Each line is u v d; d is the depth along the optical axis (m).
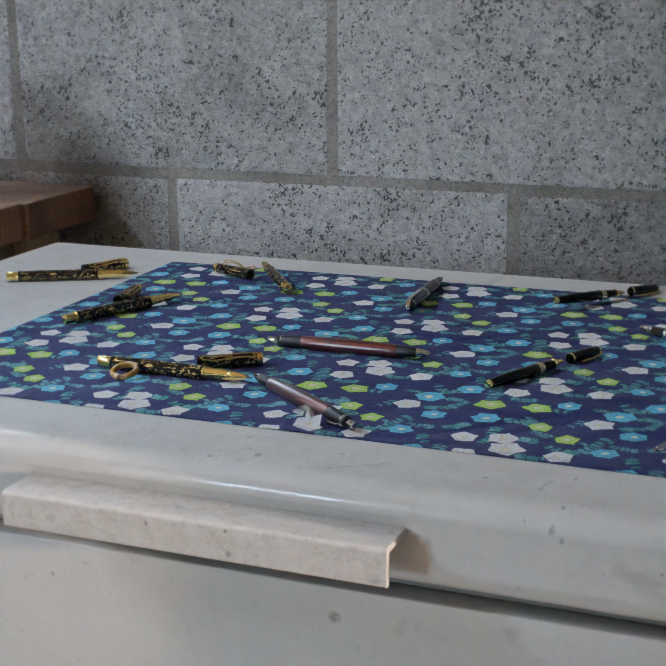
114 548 0.883
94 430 0.898
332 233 1.656
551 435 0.875
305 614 0.836
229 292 1.282
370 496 0.797
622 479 0.800
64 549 0.896
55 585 0.906
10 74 1.777
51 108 1.764
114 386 0.991
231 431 0.893
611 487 0.788
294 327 1.151
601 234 1.530
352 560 0.770
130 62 1.704
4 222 1.596
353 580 0.773
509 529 0.766
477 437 0.873
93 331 1.146
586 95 1.500
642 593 0.745
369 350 1.057
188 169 1.712
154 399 0.960
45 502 0.844
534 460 0.830
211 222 1.716
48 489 0.856
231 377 0.992
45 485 0.862
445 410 0.927
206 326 1.158
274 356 1.064
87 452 0.870
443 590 0.817
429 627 0.805
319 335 1.125
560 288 1.285
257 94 1.650
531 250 1.566
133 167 1.741
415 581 0.804
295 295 1.266
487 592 0.787
